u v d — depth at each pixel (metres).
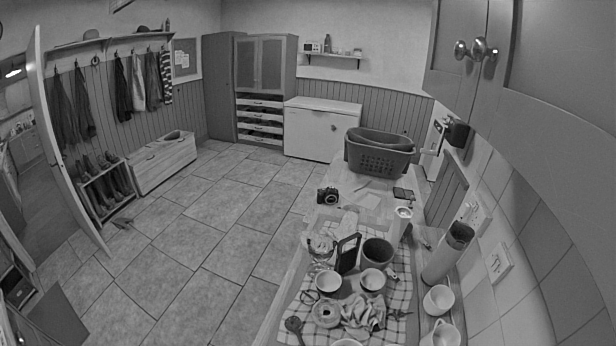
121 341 0.749
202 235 1.811
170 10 2.093
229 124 3.458
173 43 2.378
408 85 2.890
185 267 1.472
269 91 3.041
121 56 1.668
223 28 3.200
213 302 1.257
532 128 0.123
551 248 0.239
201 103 3.356
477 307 0.426
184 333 0.991
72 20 0.875
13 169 1.405
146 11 1.744
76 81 1.173
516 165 0.145
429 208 1.134
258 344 0.419
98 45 1.314
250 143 3.608
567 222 0.071
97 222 1.518
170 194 2.269
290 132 3.090
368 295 0.556
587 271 0.123
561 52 0.078
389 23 2.548
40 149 2.371
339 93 3.246
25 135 1.855
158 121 2.549
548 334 0.146
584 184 0.061
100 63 1.432
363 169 1.478
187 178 2.601
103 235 1.498
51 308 0.585
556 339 0.121
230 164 3.006
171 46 2.379
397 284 0.589
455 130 0.783
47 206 1.494
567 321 0.119
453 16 0.333
